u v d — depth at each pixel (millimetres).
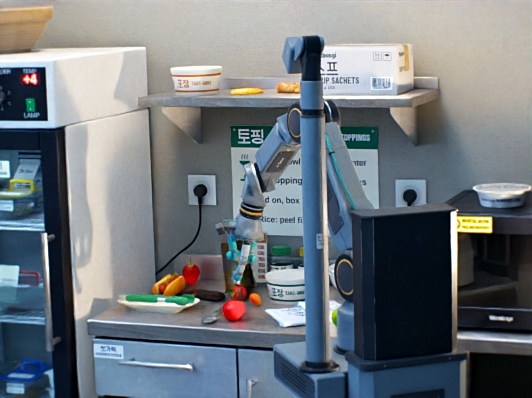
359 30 4100
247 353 3735
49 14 4151
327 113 3413
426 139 4075
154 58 4340
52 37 4454
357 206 3305
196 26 4277
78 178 3923
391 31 4067
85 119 3952
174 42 4309
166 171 4378
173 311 3932
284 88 4012
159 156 4380
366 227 3009
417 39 4044
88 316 3992
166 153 4370
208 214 4349
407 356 3061
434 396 3071
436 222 3040
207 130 4311
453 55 4013
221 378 3772
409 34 4050
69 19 4424
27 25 4097
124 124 4171
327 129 3397
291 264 4187
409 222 3023
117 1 4357
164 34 4317
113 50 4132
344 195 3316
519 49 3944
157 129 4369
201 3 4261
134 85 4224
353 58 3876
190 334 3774
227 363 3760
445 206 3087
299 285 3971
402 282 3036
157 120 4365
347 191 3312
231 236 3758
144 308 3945
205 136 4316
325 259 3118
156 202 4405
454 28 4001
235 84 4245
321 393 3098
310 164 3082
